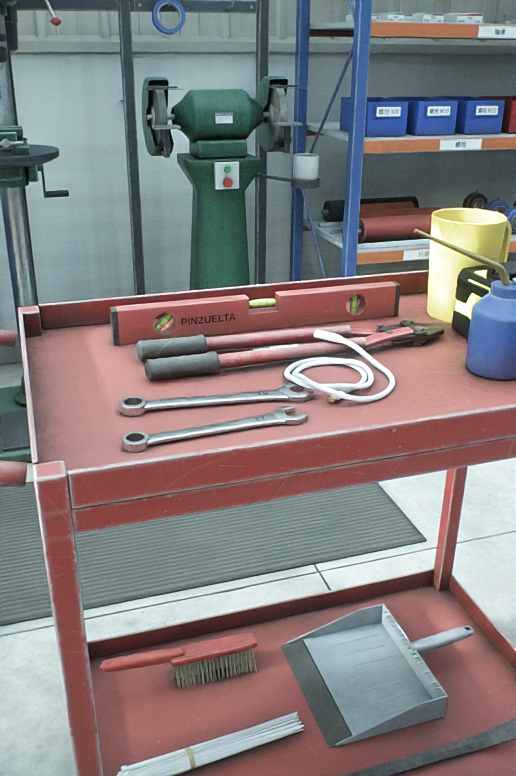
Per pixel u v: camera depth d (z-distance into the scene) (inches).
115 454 31.19
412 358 40.84
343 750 48.28
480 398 36.34
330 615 59.77
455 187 132.43
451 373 39.04
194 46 109.51
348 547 77.00
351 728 49.65
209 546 76.99
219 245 101.93
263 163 114.24
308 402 35.80
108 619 67.57
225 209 100.38
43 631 66.09
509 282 37.41
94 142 111.10
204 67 111.57
